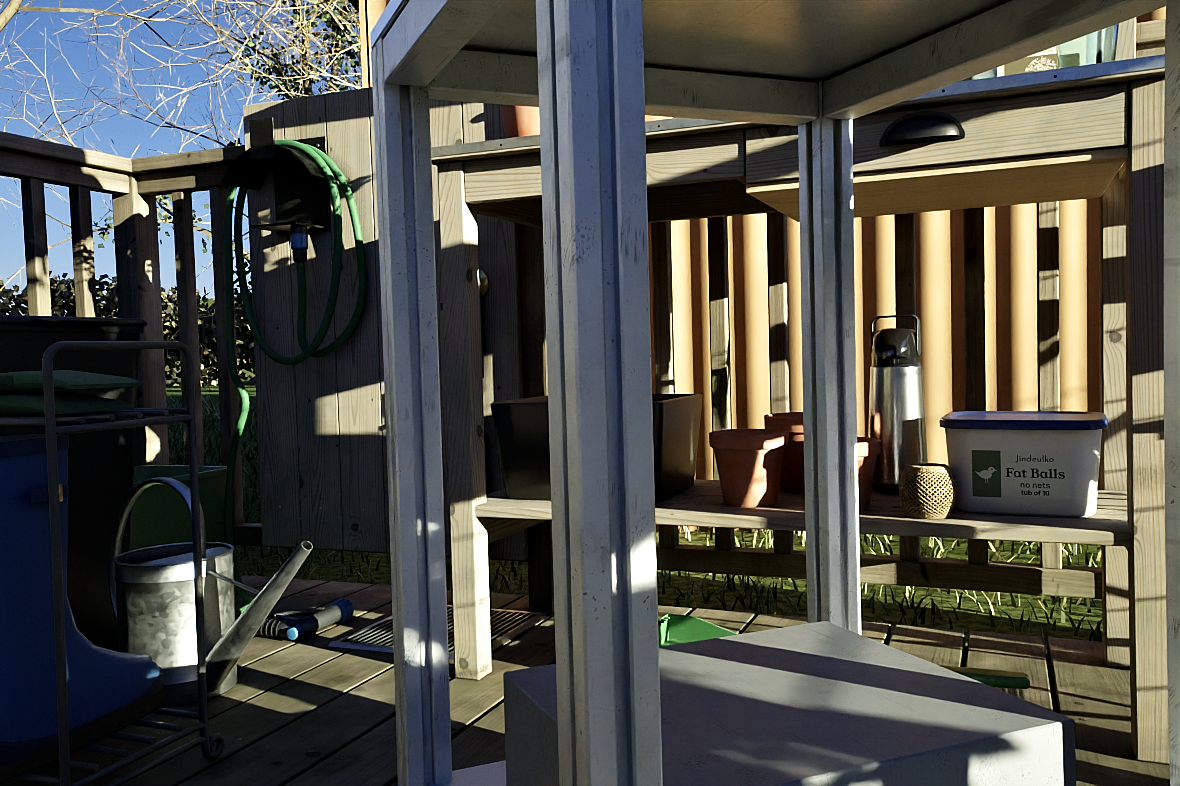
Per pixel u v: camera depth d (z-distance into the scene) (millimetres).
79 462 1688
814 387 1035
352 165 2105
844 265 1016
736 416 3054
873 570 1776
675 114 964
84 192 2278
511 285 1976
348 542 2156
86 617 1718
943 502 1334
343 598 1965
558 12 465
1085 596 1650
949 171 1286
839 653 864
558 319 485
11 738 1111
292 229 2078
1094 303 2973
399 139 835
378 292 2096
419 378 853
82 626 1712
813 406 1035
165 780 1249
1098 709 1400
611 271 477
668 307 1907
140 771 1193
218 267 2318
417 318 851
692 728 704
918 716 717
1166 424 671
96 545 1729
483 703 1479
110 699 1226
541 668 845
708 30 834
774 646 889
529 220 1818
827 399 1012
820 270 1010
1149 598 1215
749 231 3001
